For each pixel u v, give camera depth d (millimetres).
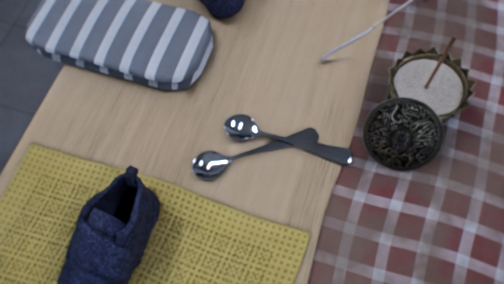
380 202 449
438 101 452
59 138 496
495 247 426
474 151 466
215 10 534
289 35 538
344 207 448
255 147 480
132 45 506
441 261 423
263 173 468
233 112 499
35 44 519
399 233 436
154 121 499
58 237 448
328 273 423
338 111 493
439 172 459
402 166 452
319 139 481
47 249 444
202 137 488
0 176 482
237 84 513
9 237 450
